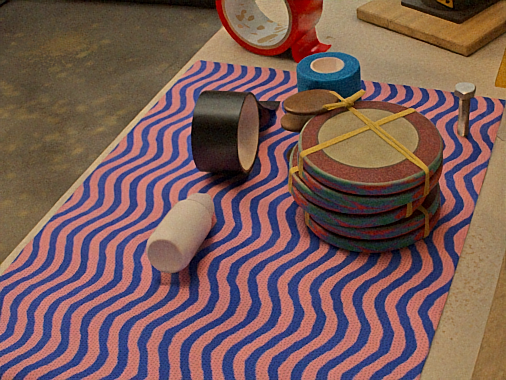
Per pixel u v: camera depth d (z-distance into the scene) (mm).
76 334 535
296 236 598
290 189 590
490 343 382
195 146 633
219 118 626
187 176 671
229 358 509
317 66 709
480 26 820
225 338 524
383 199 535
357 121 585
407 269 559
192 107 760
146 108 770
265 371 497
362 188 531
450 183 632
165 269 556
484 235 581
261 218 619
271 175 662
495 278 544
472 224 592
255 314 538
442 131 691
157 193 656
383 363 493
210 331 530
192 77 808
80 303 559
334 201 547
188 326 535
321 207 566
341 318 525
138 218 632
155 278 573
